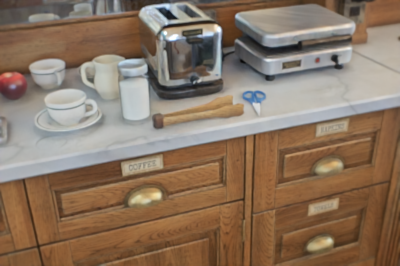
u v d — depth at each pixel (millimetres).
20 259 1045
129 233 1111
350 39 1206
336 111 1133
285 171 1188
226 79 1291
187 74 1152
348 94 1180
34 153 965
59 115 1025
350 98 1159
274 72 1242
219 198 1154
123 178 1052
